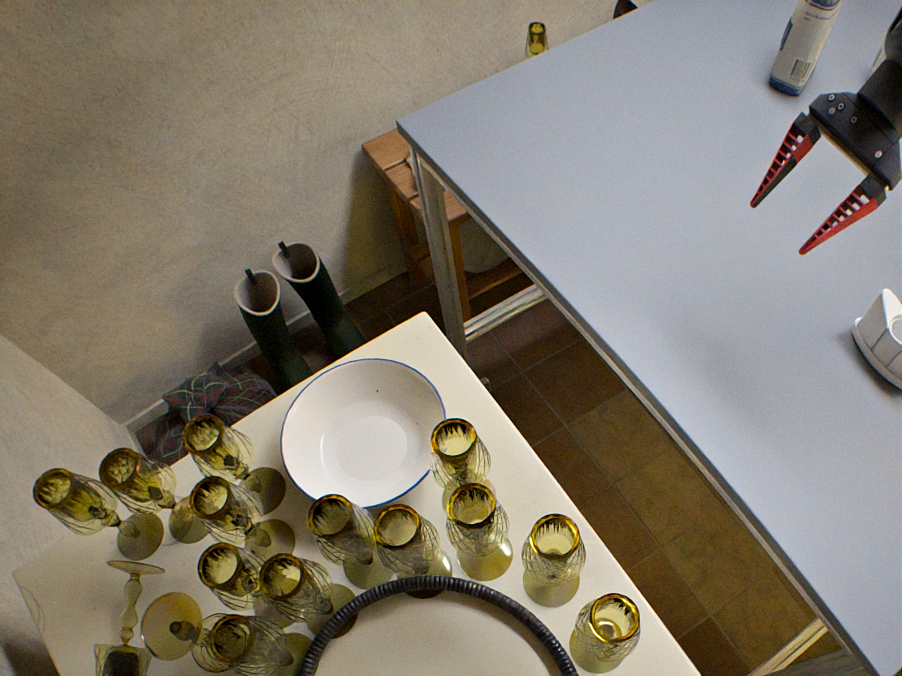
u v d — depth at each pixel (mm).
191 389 1346
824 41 841
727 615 1504
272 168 1185
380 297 1660
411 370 615
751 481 742
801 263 826
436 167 844
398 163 1232
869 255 839
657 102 888
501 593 602
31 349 1184
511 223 814
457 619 607
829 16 804
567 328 1661
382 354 668
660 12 938
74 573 596
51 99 913
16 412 994
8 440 914
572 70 896
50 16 856
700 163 861
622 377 820
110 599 592
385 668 593
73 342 1227
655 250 815
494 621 608
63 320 1176
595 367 1637
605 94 886
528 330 1654
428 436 623
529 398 1606
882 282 828
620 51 912
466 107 866
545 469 646
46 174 975
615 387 1626
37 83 894
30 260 1057
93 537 606
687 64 913
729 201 846
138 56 926
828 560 725
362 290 1642
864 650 703
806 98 909
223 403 1399
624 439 1593
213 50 969
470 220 1470
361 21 1057
